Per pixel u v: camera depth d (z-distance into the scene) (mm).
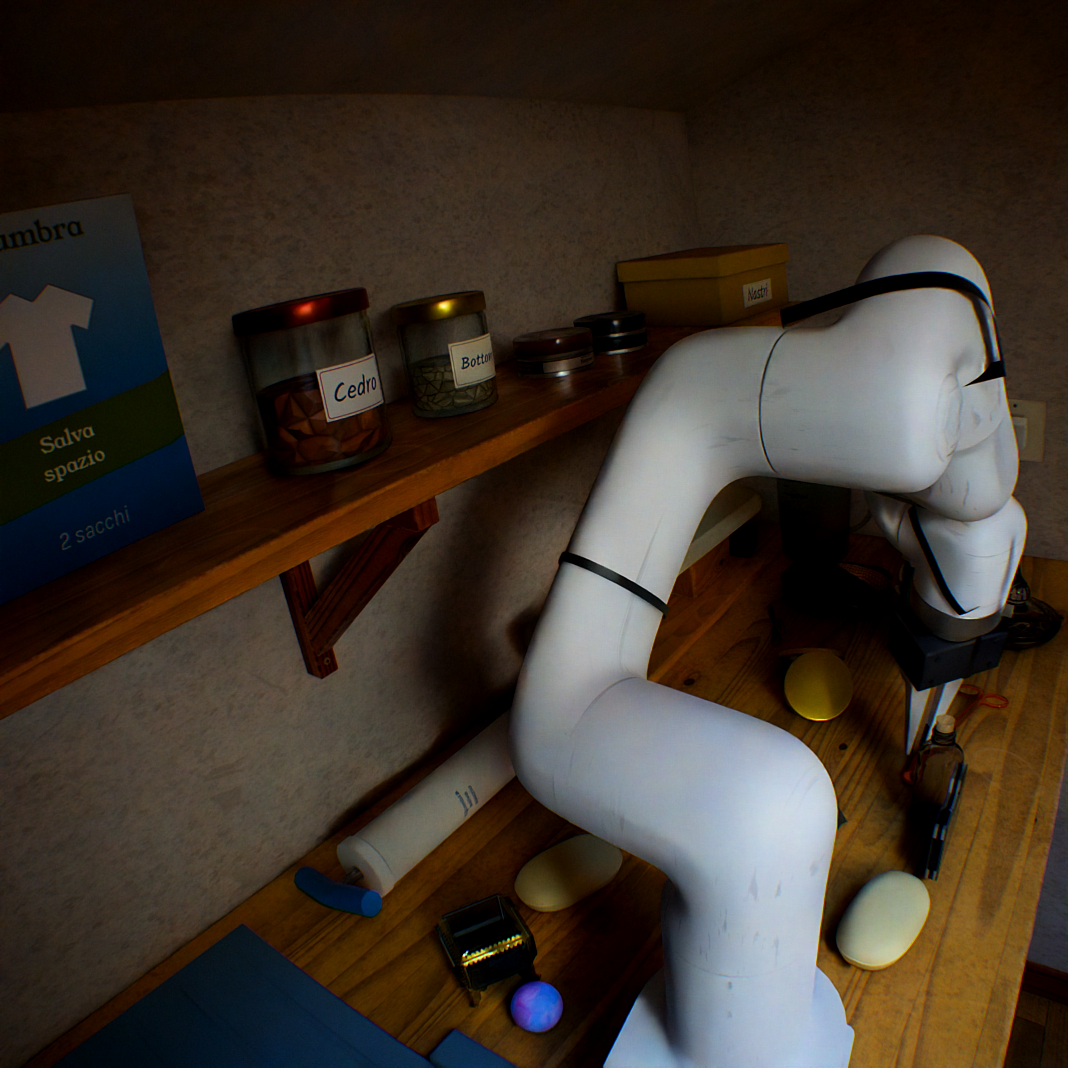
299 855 690
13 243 359
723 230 1115
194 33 444
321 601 618
